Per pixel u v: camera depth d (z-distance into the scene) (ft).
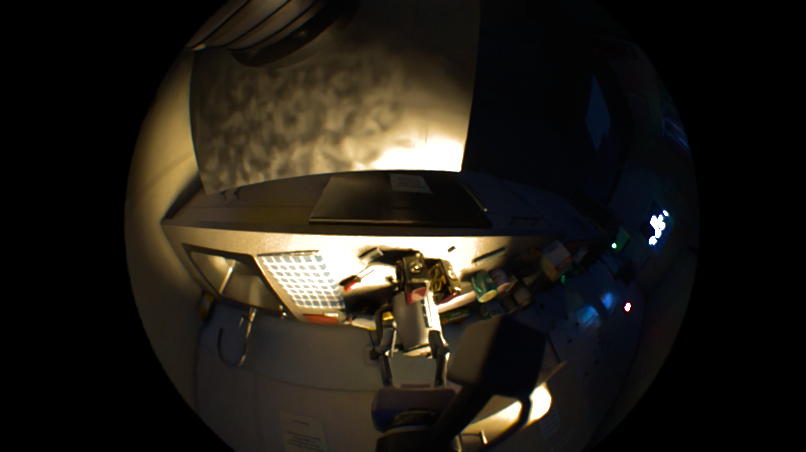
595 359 1.525
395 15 0.395
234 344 1.288
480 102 3.273
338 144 0.778
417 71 0.618
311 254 1.307
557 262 1.804
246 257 1.191
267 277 1.422
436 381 0.313
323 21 0.281
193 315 0.926
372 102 0.685
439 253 1.595
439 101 0.730
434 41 0.516
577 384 0.827
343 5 0.246
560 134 3.931
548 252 1.972
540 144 4.127
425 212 1.741
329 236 1.251
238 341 1.376
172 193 0.726
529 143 4.079
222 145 0.534
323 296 1.714
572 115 3.456
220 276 1.609
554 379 1.040
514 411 0.832
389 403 0.208
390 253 1.478
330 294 1.697
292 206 1.655
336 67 0.532
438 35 0.493
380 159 0.875
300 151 0.745
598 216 4.471
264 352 1.497
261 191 1.780
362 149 0.823
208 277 1.297
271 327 1.886
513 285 2.312
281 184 1.999
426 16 0.411
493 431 0.673
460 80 0.665
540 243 1.930
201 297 1.322
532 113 3.484
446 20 0.430
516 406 0.881
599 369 1.270
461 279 1.985
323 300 1.750
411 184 2.233
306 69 0.493
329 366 1.751
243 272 2.036
